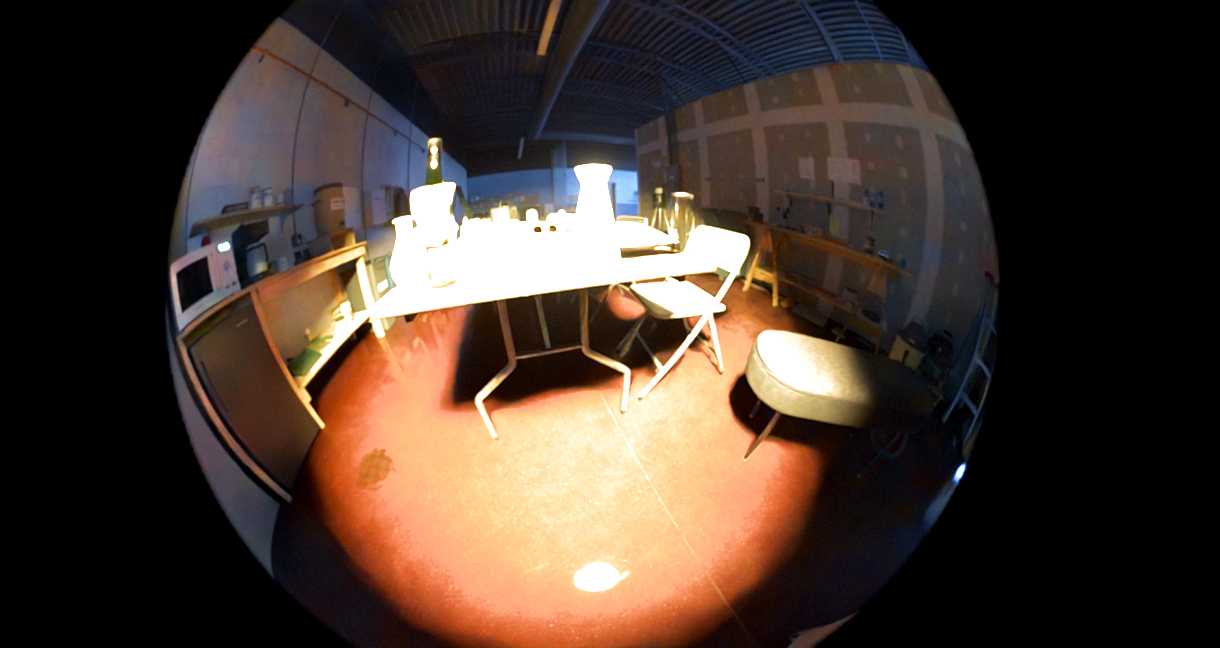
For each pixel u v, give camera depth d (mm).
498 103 4162
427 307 333
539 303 806
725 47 1245
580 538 425
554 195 9454
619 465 711
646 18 1269
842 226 1162
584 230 425
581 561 341
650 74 2981
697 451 709
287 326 596
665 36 1642
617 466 707
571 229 1039
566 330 1720
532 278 404
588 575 291
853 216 984
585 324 730
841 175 962
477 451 744
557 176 9156
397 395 958
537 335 1660
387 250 2406
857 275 1076
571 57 1791
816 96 734
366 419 720
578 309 2053
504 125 5937
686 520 435
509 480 635
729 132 2302
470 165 7834
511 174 8560
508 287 371
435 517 404
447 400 1005
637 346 1487
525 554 353
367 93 963
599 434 867
